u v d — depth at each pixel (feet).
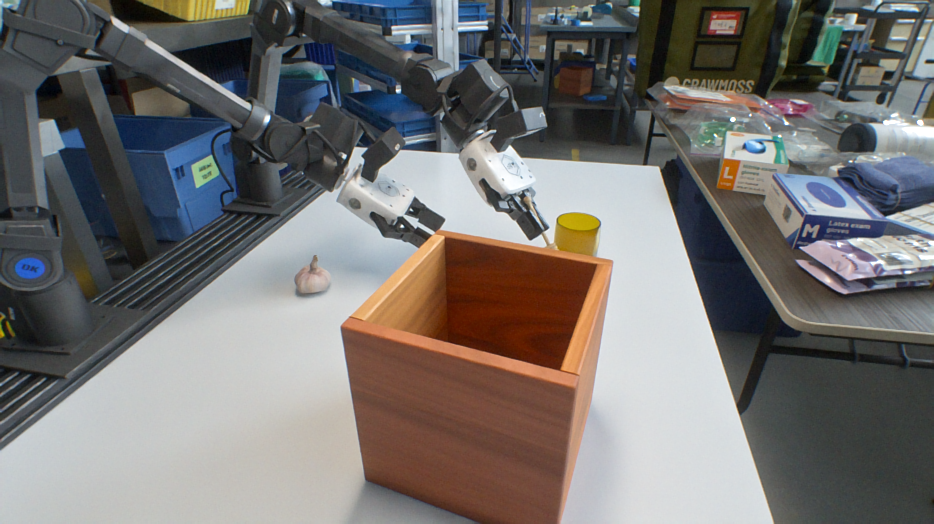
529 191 2.688
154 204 5.201
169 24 5.016
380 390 1.444
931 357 5.801
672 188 7.269
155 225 5.502
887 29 20.047
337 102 9.624
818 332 2.399
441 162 4.614
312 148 2.440
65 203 3.908
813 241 2.966
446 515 1.595
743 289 5.857
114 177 4.379
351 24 2.688
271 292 2.727
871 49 17.095
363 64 6.298
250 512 1.607
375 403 1.482
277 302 2.643
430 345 1.306
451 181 4.187
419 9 5.472
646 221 3.490
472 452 1.418
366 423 1.545
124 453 1.809
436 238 1.838
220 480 1.710
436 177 4.271
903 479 4.404
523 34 24.004
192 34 5.087
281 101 7.156
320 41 2.722
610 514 1.596
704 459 1.775
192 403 2.020
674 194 7.094
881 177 3.229
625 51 11.978
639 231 3.354
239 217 3.341
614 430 1.890
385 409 1.477
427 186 4.090
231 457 1.792
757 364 3.774
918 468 4.501
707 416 1.947
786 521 4.071
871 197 3.244
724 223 3.415
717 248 5.685
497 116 4.429
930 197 3.368
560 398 1.201
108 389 2.090
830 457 4.608
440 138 6.064
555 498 1.376
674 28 6.094
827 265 2.620
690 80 6.336
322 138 2.385
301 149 2.423
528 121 2.346
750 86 6.251
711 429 1.892
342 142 2.558
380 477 1.657
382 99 7.626
